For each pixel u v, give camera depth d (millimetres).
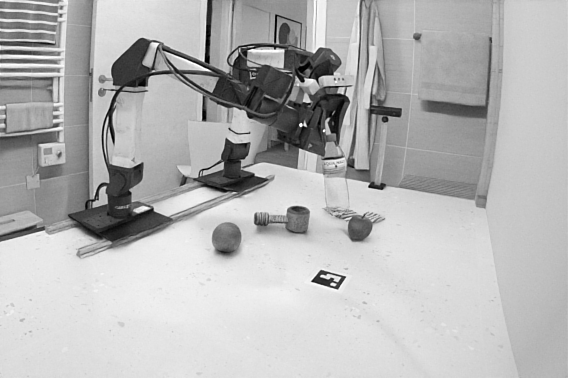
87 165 2209
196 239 871
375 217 990
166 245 830
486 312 511
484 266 665
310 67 954
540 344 338
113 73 838
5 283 587
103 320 531
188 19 2596
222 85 774
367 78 1838
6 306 520
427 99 1681
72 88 2083
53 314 525
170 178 2593
